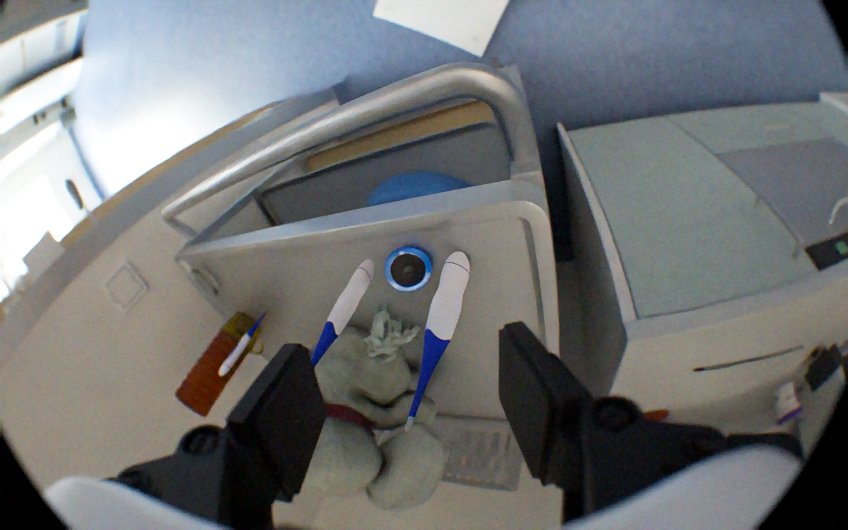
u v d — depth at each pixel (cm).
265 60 113.1
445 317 15.9
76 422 18.1
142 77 142.4
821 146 20.3
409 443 22.9
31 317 16.9
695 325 21.4
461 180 43.6
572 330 88.3
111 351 30.5
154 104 154.4
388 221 19.6
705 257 29.0
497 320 24.2
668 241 35.2
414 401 12.2
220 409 47.8
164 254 45.5
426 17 85.6
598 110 86.2
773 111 41.0
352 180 50.5
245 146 67.6
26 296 16.8
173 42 118.1
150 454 28.9
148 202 43.2
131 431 27.8
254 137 70.2
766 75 44.5
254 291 37.4
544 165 105.7
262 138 72.9
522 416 6.0
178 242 48.9
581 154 69.3
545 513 43.0
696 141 51.0
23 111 109.7
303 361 7.6
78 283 27.5
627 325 26.7
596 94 83.3
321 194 54.8
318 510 58.8
